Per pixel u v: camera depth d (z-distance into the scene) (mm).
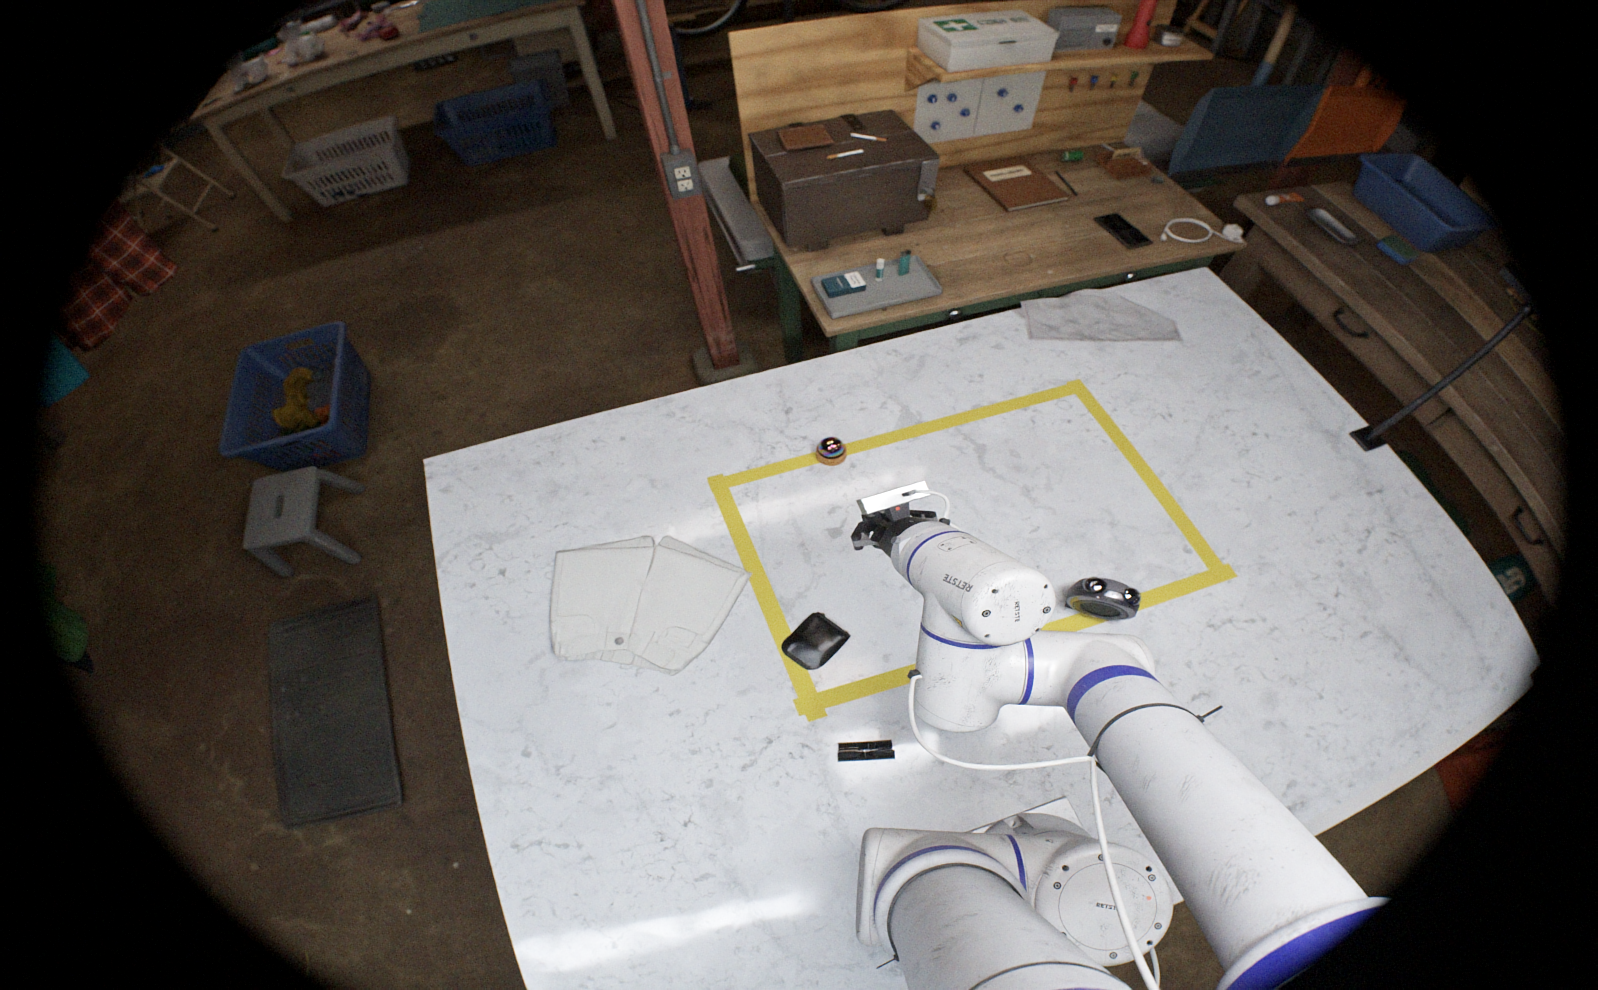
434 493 1300
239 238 3055
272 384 2303
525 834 962
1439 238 1425
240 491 2201
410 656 1862
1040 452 1293
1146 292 1520
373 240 2934
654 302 2592
